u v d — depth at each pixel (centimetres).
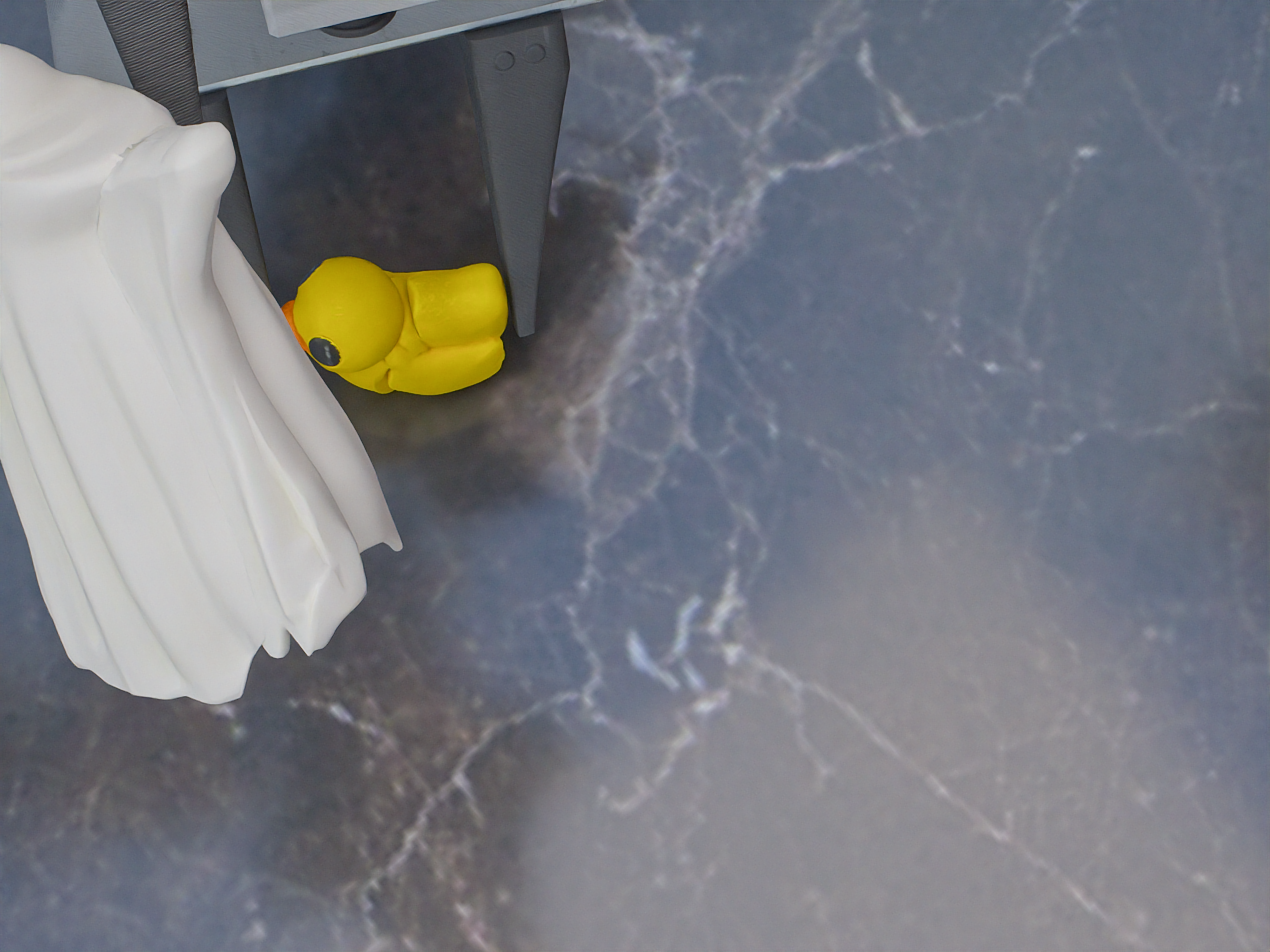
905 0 74.5
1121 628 70.8
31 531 36.5
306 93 73.6
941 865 69.4
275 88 73.6
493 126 66.2
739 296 72.6
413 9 63.5
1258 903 69.4
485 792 69.6
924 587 71.0
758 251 72.9
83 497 35.4
